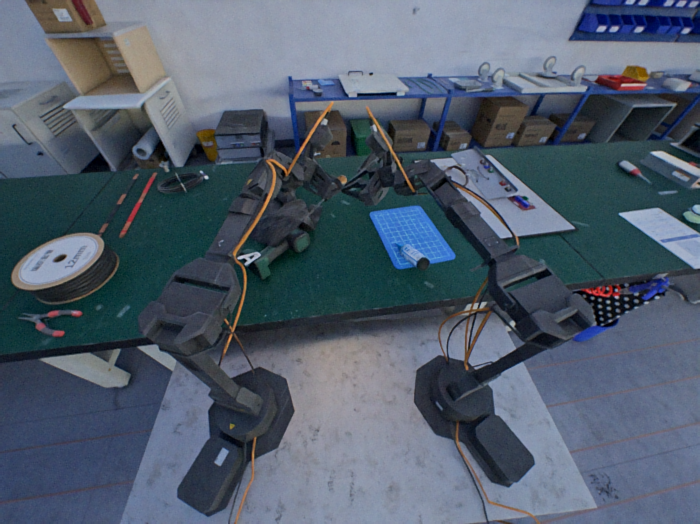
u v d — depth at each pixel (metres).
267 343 0.772
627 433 1.204
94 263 0.731
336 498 0.546
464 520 0.526
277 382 0.691
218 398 0.511
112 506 1.014
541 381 1.358
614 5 2.511
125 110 2.533
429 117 3.106
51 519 0.984
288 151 3.037
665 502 1.041
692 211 0.991
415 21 2.410
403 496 0.550
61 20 1.657
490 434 0.581
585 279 0.805
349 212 1.011
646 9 2.571
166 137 2.218
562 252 0.883
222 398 0.504
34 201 1.032
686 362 1.432
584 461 1.132
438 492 0.555
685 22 2.609
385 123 3.084
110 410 1.238
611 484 1.080
